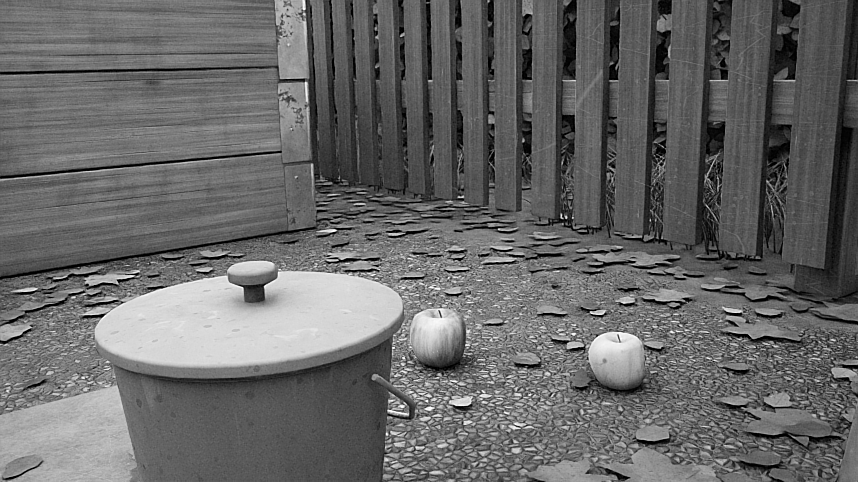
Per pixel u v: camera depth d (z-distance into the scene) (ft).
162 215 5.562
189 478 1.749
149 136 5.418
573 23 8.652
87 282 4.795
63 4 4.950
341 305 1.940
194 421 1.693
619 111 4.881
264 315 1.859
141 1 5.236
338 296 2.014
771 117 4.177
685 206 4.602
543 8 5.254
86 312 4.200
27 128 4.944
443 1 6.059
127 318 1.892
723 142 6.534
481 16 5.749
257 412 1.686
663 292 4.314
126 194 5.386
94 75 5.139
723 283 4.470
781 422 2.754
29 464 2.574
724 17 6.311
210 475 1.732
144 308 1.960
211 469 1.727
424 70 6.423
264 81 5.878
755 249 4.290
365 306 1.937
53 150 5.056
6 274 5.001
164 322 1.840
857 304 4.019
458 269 4.929
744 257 4.998
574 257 5.163
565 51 7.888
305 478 1.777
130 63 5.254
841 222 4.077
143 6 5.249
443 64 6.172
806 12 3.883
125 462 2.584
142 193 5.452
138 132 5.368
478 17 5.772
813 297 4.186
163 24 5.348
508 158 5.741
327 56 7.570
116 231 5.383
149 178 5.465
